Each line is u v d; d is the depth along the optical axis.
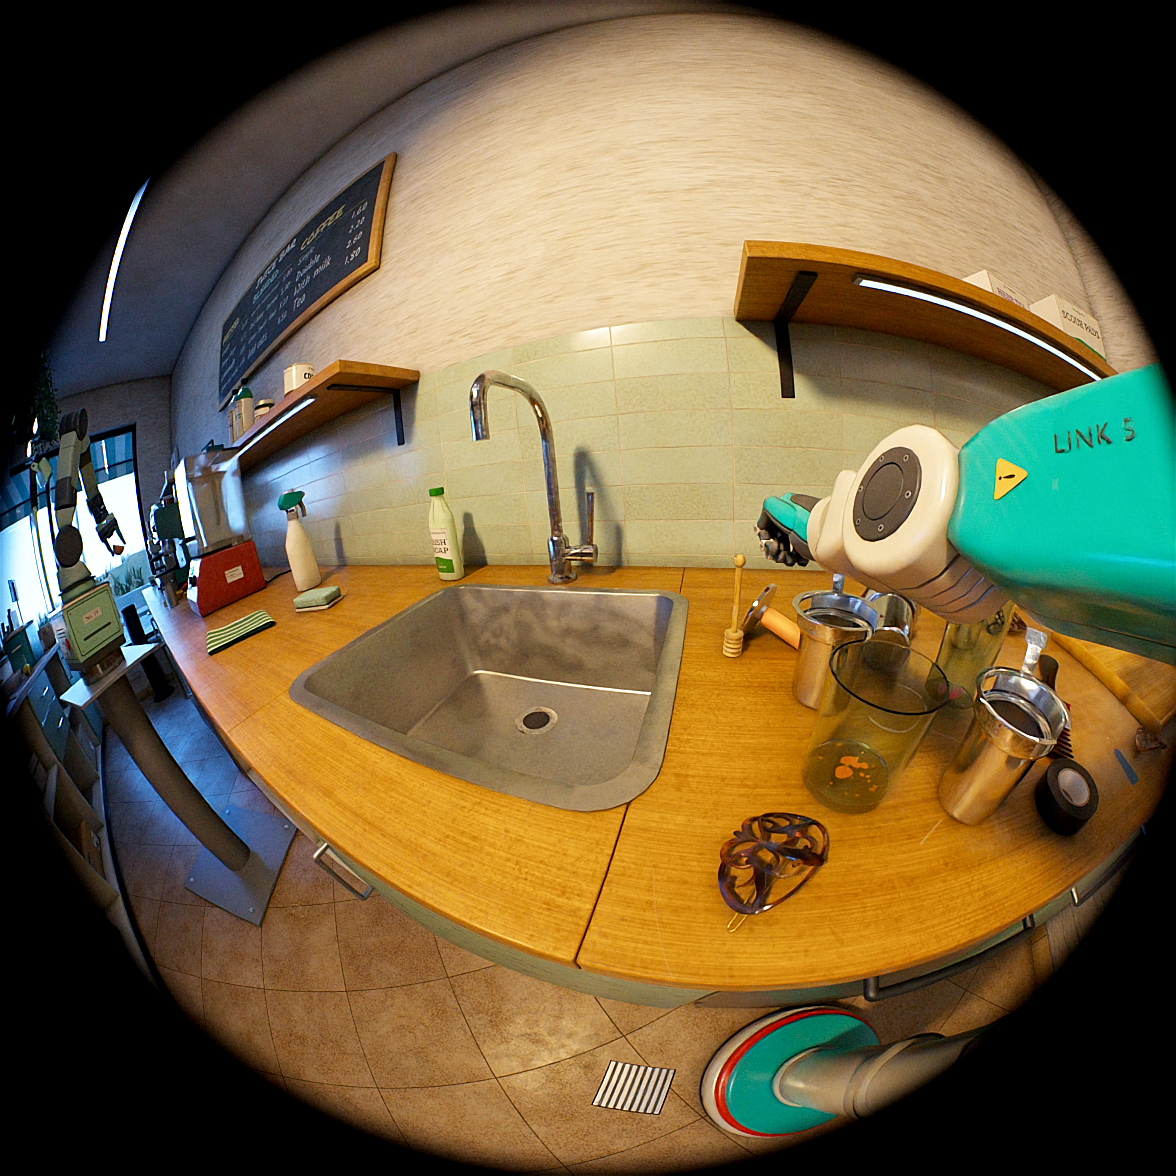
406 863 0.149
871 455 0.103
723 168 0.325
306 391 0.494
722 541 0.611
